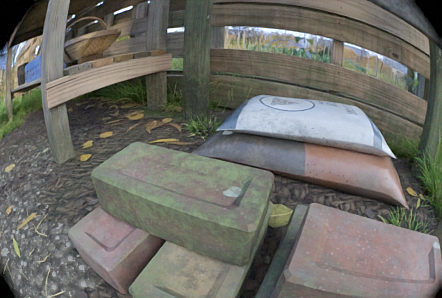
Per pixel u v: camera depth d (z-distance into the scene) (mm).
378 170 396
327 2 536
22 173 431
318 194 444
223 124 502
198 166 279
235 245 204
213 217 200
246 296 248
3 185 359
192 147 606
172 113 857
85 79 485
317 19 593
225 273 216
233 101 883
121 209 252
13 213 289
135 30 891
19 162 481
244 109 509
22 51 1692
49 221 311
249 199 223
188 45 651
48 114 422
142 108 923
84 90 496
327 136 426
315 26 611
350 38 573
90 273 244
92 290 219
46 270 214
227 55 800
